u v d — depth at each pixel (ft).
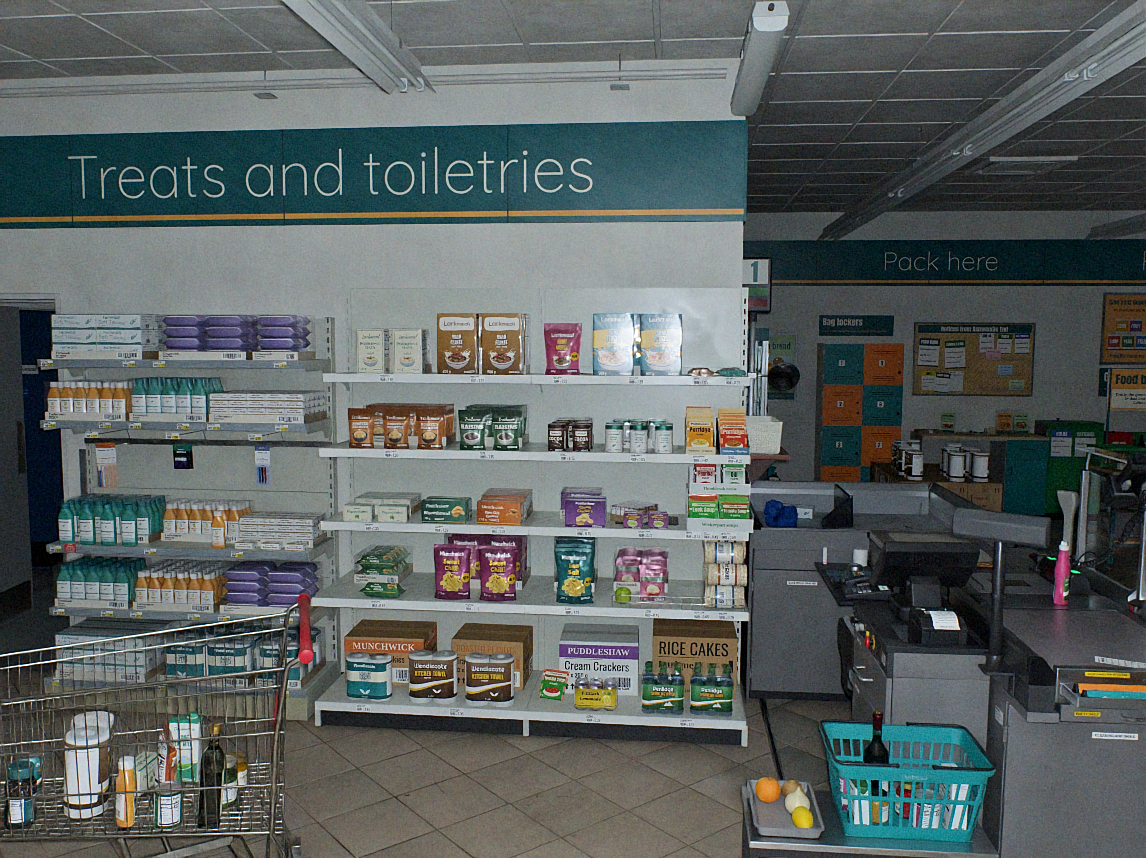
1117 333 32.690
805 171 25.187
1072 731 9.352
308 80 15.281
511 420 14.730
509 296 15.800
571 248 15.653
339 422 16.340
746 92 13.336
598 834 11.781
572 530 14.568
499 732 14.686
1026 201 30.309
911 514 19.622
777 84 16.593
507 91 15.528
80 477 16.928
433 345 16.011
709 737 14.344
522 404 15.943
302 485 16.308
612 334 14.596
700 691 14.310
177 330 15.110
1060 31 13.608
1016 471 31.821
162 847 11.408
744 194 15.283
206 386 15.337
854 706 11.597
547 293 15.729
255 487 16.401
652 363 14.573
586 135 15.414
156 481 16.583
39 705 15.787
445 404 15.935
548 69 15.427
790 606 15.881
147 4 12.669
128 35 13.979
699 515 14.568
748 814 9.431
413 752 14.101
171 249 16.374
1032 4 12.522
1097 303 32.680
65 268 16.609
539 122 15.520
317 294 16.174
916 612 10.310
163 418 15.259
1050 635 10.043
